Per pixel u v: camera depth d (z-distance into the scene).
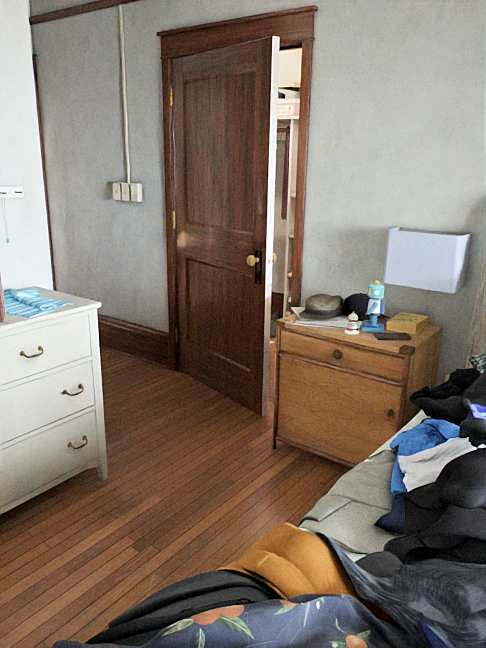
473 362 1.770
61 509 2.326
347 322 2.599
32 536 2.159
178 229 3.512
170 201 3.484
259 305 2.992
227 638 0.689
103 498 2.405
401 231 2.469
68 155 4.027
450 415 1.704
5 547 2.097
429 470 1.326
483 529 1.150
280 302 4.963
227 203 3.080
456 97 2.349
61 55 3.822
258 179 2.817
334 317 2.648
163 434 2.965
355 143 2.671
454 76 2.335
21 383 2.082
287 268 4.437
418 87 2.434
